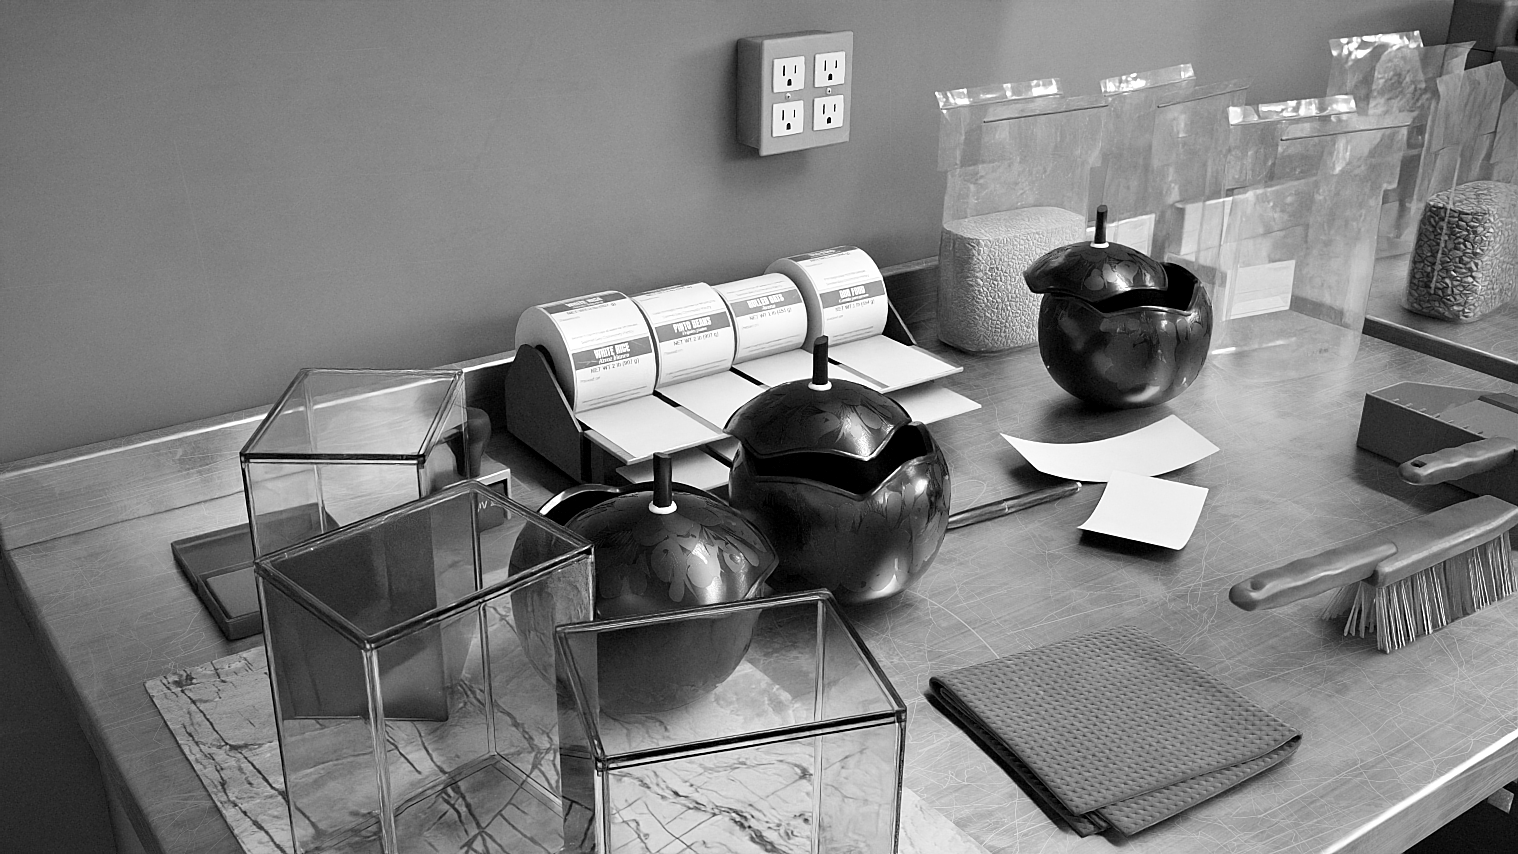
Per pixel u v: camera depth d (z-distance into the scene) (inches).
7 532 41.84
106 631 38.25
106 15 40.28
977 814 31.95
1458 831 57.97
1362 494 46.31
